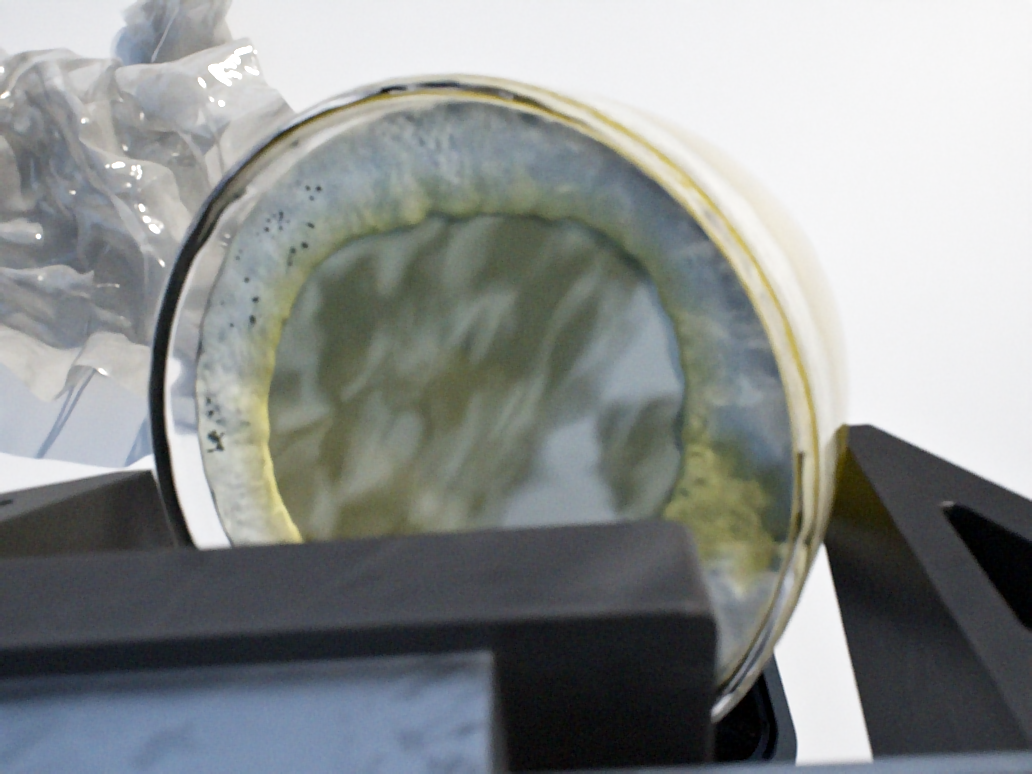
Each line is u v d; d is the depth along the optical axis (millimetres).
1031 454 406
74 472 416
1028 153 438
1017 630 74
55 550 85
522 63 457
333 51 462
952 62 451
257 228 99
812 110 447
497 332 92
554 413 91
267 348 102
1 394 425
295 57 462
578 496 92
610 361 88
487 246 90
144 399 423
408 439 98
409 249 94
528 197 87
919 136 442
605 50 458
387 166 92
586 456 91
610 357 88
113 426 420
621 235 85
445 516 98
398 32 463
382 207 93
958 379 414
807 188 438
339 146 93
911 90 448
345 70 459
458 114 87
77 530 89
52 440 420
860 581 99
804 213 435
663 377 86
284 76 459
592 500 91
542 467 93
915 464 96
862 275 427
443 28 463
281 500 106
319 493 104
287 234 98
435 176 90
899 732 90
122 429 420
